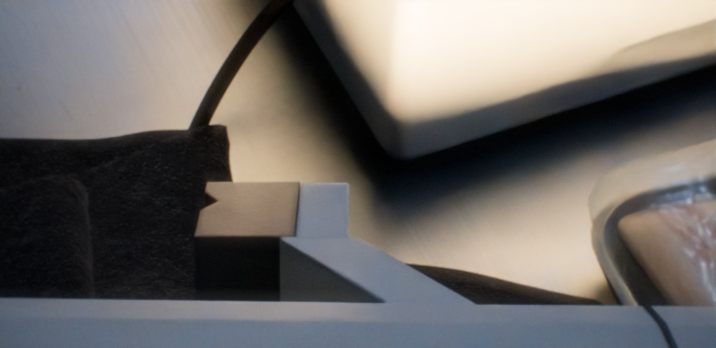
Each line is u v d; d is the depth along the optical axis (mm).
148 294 509
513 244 552
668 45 567
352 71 556
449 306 126
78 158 563
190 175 548
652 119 592
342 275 149
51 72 593
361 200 561
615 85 571
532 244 552
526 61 540
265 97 590
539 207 563
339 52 562
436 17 505
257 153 573
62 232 509
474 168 573
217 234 160
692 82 606
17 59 596
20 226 516
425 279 149
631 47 559
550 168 575
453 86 533
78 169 560
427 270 539
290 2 573
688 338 120
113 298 507
